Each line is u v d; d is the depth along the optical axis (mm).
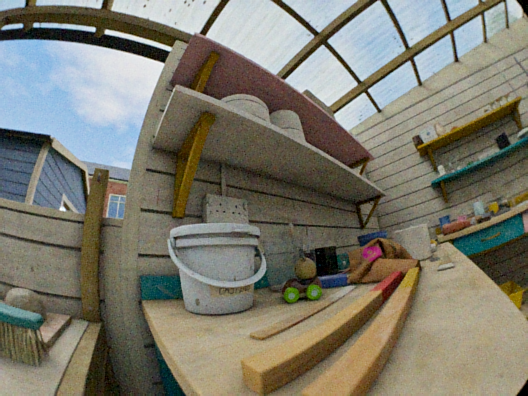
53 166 1434
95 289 284
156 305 321
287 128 676
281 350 104
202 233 293
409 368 59
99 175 346
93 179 349
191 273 271
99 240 341
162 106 574
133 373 274
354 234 1161
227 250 304
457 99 931
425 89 1216
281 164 692
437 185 1150
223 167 647
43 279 229
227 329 206
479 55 556
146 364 306
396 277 262
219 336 181
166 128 446
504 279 466
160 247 448
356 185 960
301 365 95
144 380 280
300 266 361
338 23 797
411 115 1375
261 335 172
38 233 251
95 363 138
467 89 814
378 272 341
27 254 215
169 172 528
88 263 293
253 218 671
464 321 67
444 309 106
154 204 473
